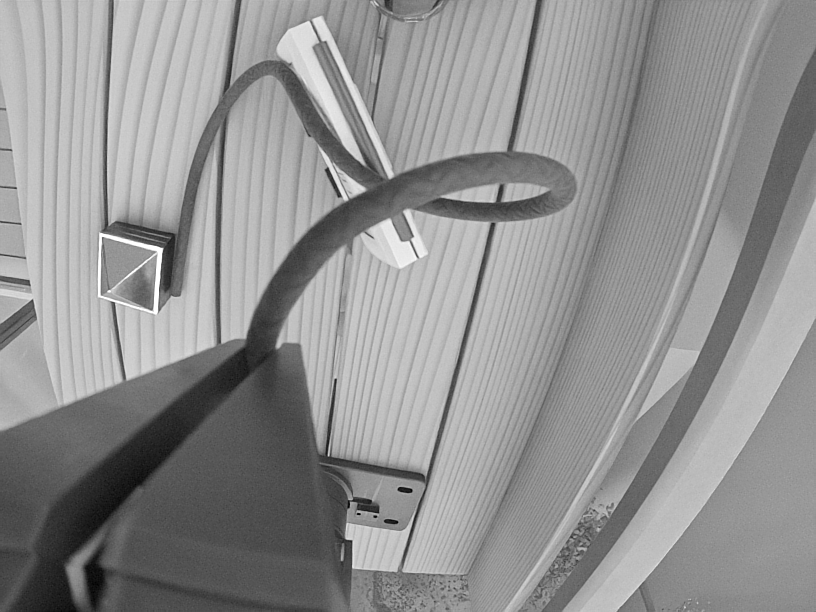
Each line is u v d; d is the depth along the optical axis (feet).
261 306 0.367
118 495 0.188
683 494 0.753
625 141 0.929
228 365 0.358
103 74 0.820
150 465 0.225
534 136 0.926
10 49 0.774
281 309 0.366
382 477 1.288
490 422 1.253
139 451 0.213
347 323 1.106
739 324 0.619
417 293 1.077
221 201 1.012
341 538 1.144
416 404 1.217
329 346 1.132
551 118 0.909
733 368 0.637
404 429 1.254
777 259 0.558
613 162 0.951
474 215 0.657
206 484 0.175
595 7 0.799
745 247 0.618
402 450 1.288
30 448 0.170
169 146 0.904
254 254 1.023
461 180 0.357
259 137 0.910
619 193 0.946
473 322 1.119
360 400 1.206
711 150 0.636
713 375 0.667
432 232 1.015
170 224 0.982
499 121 0.912
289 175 0.949
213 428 0.229
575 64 0.857
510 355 1.160
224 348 0.384
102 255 0.906
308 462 0.207
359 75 0.864
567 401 1.083
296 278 0.355
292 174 0.948
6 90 0.809
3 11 0.745
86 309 1.067
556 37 0.832
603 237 1.006
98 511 0.169
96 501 0.168
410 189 0.346
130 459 0.203
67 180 0.915
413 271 1.053
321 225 0.345
